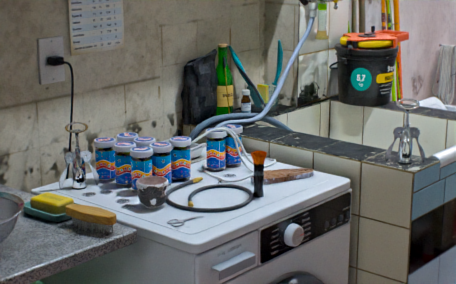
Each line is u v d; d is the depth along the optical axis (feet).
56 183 7.144
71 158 6.918
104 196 6.804
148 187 6.404
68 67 7.430
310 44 9.310
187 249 5.881
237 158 7.549
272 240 6.491
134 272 6.308
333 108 9.704
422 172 7.110
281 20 9.236
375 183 7.279
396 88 10.829
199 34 8.625
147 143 7.050
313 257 7.004
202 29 8.646
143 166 6.786
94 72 7.665
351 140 9.630
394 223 7.234
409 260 7.213
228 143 7.507
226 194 6.849
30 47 7.090
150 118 8.299
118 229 5.824
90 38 7.533
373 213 7.354
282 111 9.128
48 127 7.372
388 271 7.368
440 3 11.726
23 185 7.275
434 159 7.352
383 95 9.346
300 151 7.739
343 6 9.672
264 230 6.390
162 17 8.194
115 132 7.980
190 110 8.503
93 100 7.707
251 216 6.365
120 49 7.854
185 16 8.431
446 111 9.120
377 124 9.364
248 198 6.657
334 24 9.597
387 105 9.411
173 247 5.983
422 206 7.216
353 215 7.495
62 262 5.362
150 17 8.074
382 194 7.255
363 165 7.323
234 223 6.222
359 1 10.031
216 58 8.886
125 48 7.899
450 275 7.903
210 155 7.408
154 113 8.329
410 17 11.163
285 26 9.217
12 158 7.141
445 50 11.820
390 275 7.363
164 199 6.508
